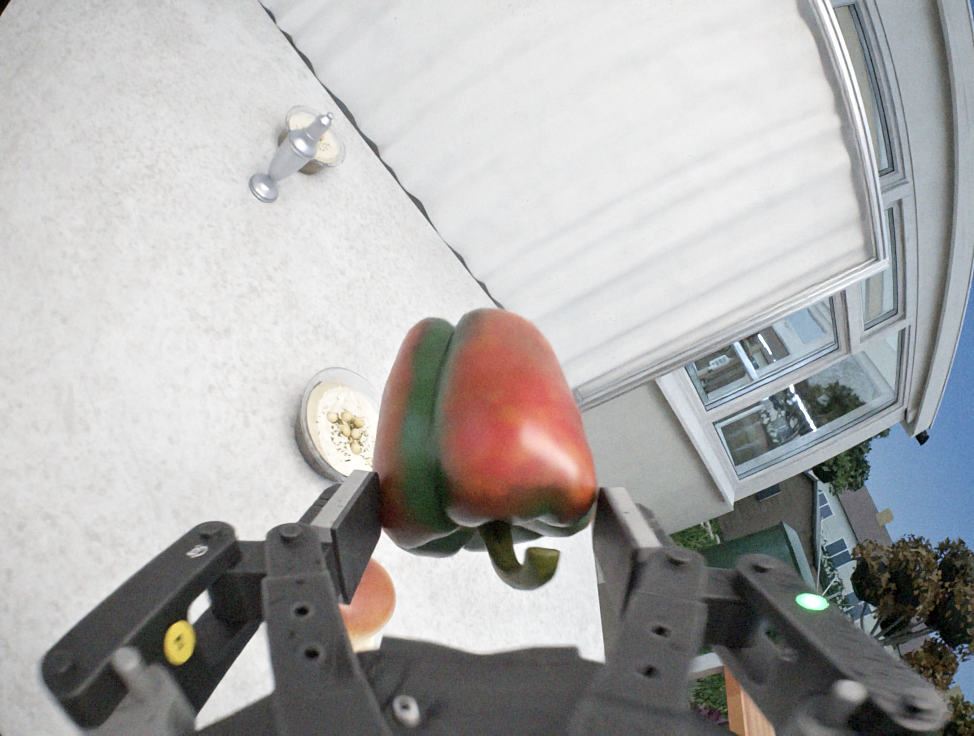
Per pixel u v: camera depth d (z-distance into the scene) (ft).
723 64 1.968
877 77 2.555
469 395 0.379
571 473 0.372
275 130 1.346
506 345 0.426
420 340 0.456
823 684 0.166
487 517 0.344
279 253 1.242
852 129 2.148
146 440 0.607
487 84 1.996
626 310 3.114
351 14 1.577
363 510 0.321
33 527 0.242
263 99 1.290
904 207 3.350
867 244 2.818
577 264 2.877
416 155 2.241
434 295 2.207
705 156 2.375
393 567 1.199
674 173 2.459
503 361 0.408
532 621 1.704
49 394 0.363
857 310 4.236
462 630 1.316
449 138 2.184
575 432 0.405
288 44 1.525
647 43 1.886
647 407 4.901
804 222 2.698
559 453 0.371
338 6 1.497
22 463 0.256
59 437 0.372
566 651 0.187
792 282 3.039
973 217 3.244
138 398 0.614
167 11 0.656
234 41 1.103
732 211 2.608
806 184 2.489
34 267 0.330
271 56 1.372
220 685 0.503
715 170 2.438
